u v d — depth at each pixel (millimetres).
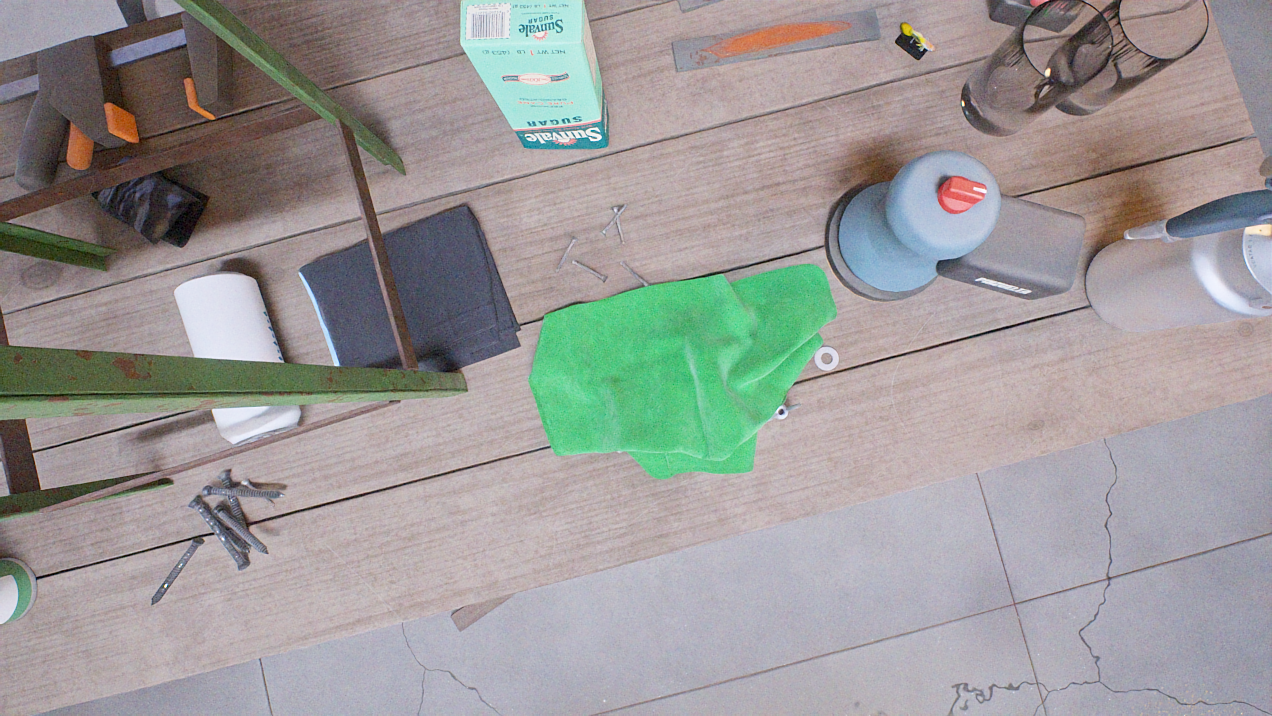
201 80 540
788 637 1249
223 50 552
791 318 518
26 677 527
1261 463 1261
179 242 552
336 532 533
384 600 527
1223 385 531
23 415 175
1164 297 455
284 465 538
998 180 548
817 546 1262
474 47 384
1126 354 534
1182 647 1234
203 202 556
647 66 561
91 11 1379
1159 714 1225
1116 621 1241
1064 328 537
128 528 536
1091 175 548
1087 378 533
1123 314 505
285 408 500
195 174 560
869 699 1237
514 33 381
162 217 533
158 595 525
